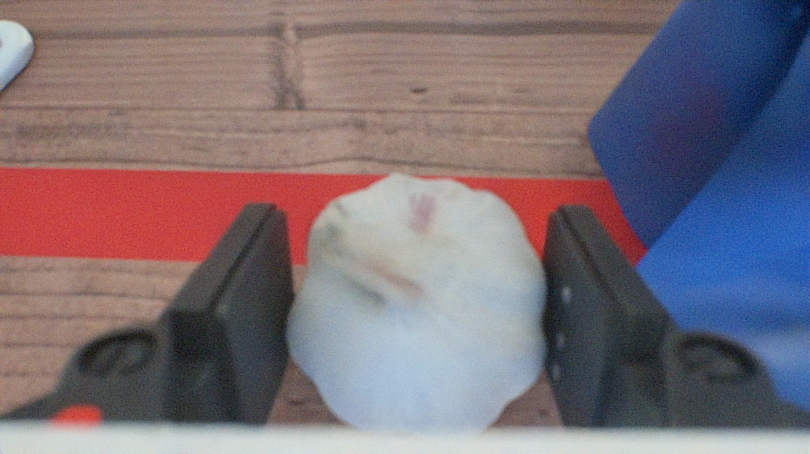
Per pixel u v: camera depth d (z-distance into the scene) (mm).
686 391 61
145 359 67
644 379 71
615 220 135
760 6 88
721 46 95
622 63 153
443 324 85
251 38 158
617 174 135
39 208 139
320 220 104
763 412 57
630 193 132
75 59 157
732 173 91
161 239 135
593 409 79
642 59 114
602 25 158
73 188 141
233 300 76
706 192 96
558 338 95
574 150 143
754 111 99
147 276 132
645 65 113
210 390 73
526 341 93
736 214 99
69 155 145
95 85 153
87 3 164
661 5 160
